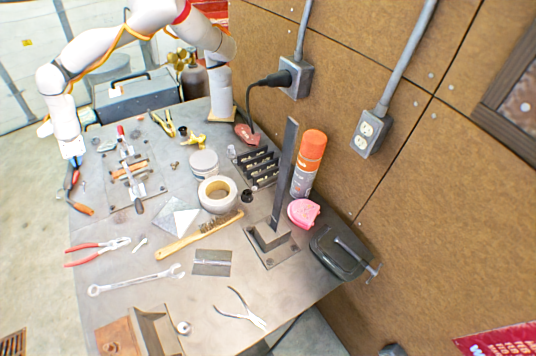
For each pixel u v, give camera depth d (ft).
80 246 1.866
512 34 0.822
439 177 1.440
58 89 1.500
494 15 0.850
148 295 1.717
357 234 2.425
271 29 2.404
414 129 1.484
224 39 2.348
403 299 2.114
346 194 2.359
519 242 1.081
